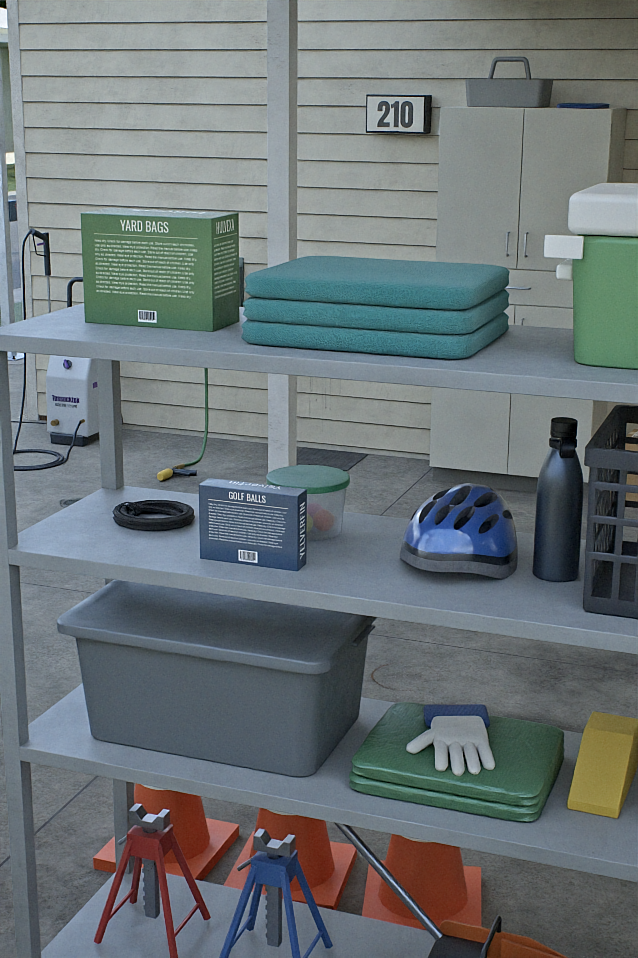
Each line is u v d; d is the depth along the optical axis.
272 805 2.461
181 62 6.919
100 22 7.011
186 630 2.542
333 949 2.877
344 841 3.475
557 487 2.327
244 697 2.497
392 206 6.727
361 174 6.743
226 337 2.394
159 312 2.471
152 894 2.887
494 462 6.428
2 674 2.598
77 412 7.171
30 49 7.186
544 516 2.352
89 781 3.763
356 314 2.241
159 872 2.821
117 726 2.624
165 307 2.465
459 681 4.411
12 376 8.906
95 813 3.599
